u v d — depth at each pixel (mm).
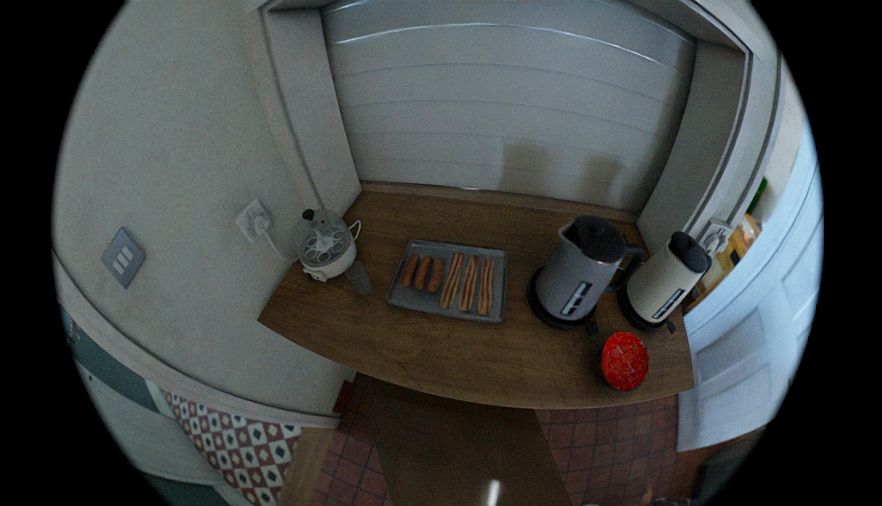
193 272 336
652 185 590
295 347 699
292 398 644
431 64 538
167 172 248
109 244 111
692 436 354
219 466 464
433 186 868
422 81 579
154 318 211
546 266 451
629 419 740
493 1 368
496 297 522
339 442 848
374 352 444
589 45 379
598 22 320
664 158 503
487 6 381
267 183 552
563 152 636
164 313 241
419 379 401
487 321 474
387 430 632
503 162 722
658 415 670
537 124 594
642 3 197
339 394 973
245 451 650
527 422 617
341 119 672
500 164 730
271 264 599
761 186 835
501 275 565
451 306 514
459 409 687
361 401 1042
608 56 378
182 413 636
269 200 569
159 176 229
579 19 335
